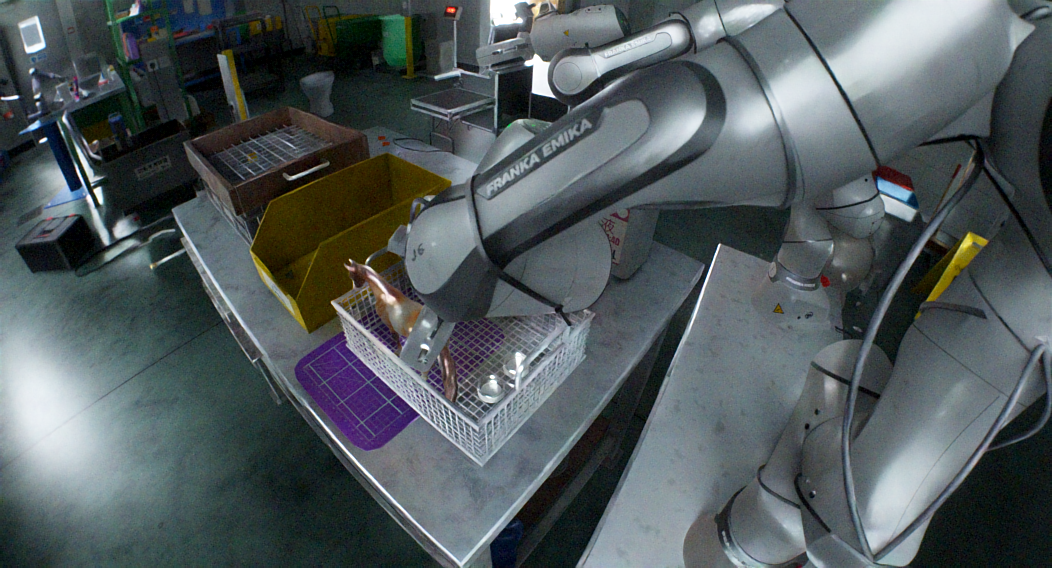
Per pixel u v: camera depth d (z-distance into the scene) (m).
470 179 0.272
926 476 0.224
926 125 0.159
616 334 0.718
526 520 1.061
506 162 0.255
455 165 1.181
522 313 0.339
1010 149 0.144
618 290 0.808
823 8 0.163
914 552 0.221
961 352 0.209
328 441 1.178
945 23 0.127
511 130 0.367
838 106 0.169
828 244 0.822
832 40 0.160
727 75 0.191
